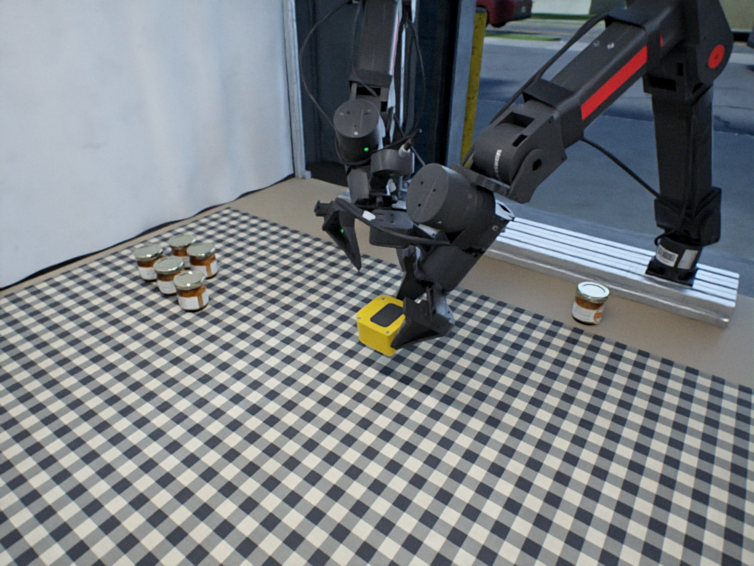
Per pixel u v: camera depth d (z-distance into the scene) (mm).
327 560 435
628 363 669
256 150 1177
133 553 439
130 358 667
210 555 438
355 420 576
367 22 756
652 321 755
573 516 474
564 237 913
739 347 702
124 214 955
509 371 652
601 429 568
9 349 680
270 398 605
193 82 997
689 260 761
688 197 683
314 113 3639
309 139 3684
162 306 774
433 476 511
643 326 744
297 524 464
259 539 451
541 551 444
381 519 470
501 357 677
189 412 584
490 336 717
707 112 606
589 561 437
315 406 595
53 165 834
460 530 461
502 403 602
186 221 1053
